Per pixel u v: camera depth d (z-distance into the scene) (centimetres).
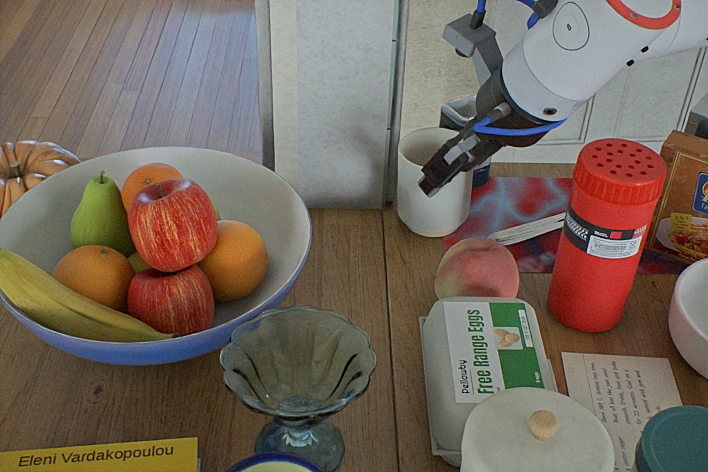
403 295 88.5
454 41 81.0
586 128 235.6
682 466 57.3
